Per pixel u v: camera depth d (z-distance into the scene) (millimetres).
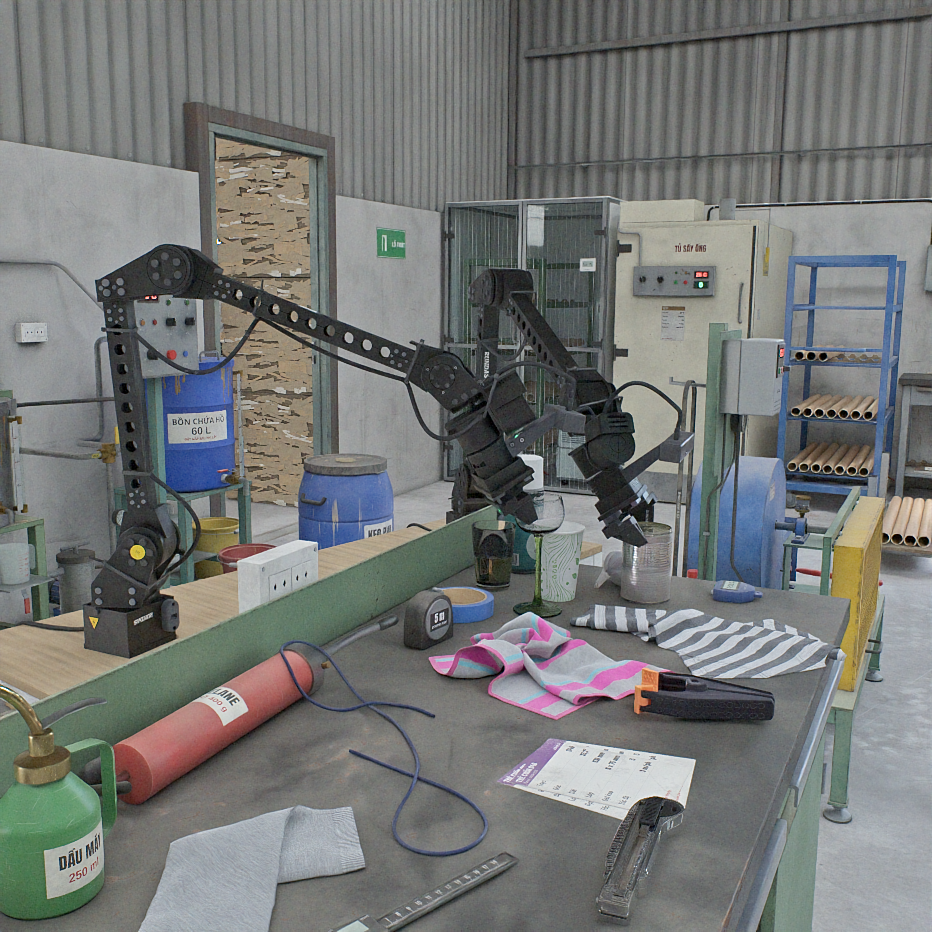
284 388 6158
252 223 6100
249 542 4436
